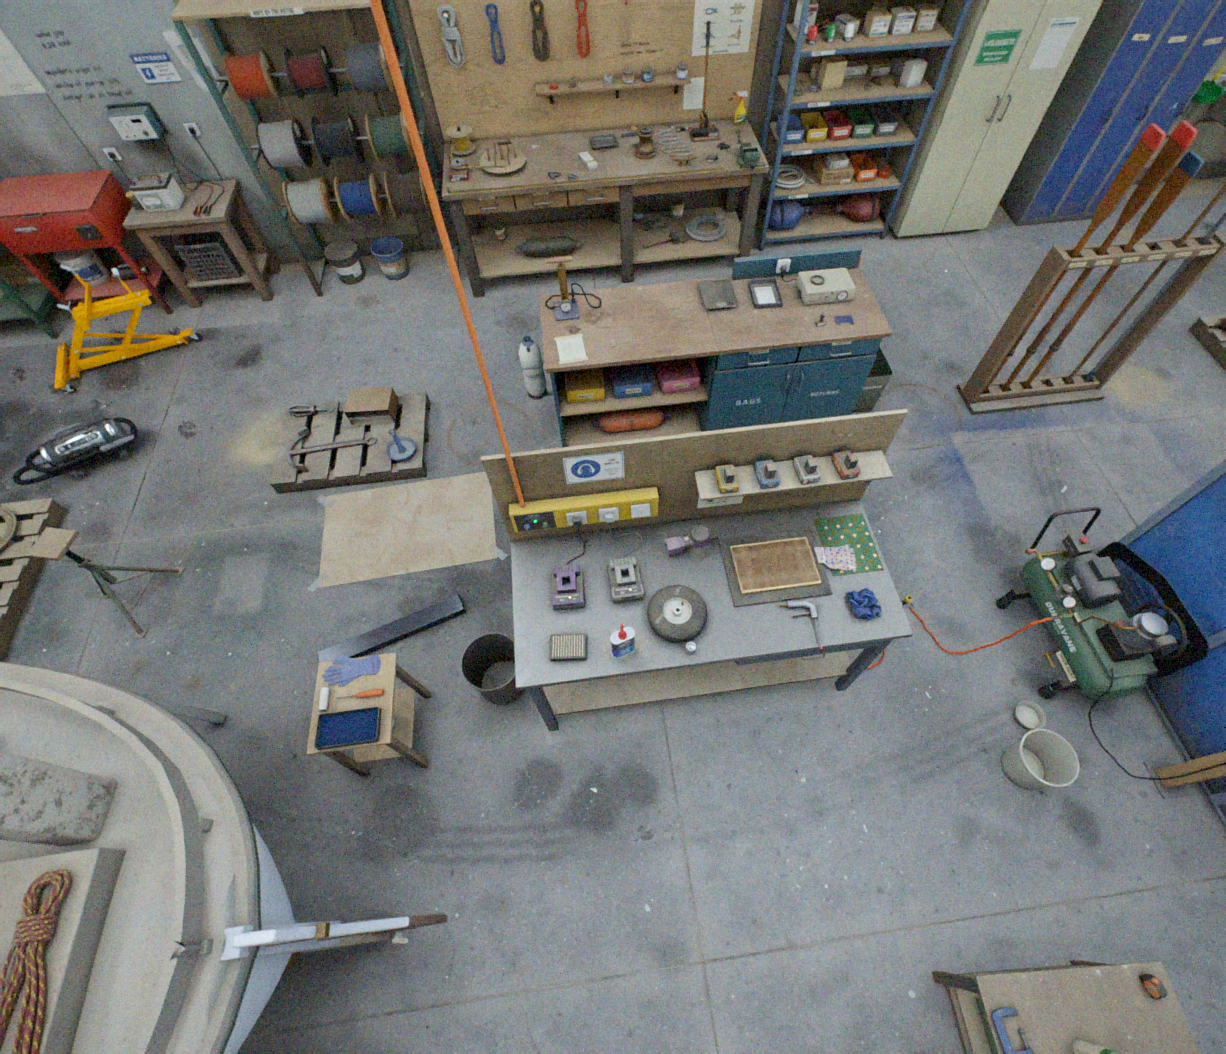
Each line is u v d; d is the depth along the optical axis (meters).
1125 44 4.429
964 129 4.722
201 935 1.781
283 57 3.900
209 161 4.667
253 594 3.749
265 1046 2.628
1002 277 5.237
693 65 4.547
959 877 2.932
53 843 1.896
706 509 2.866
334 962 2.781
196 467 4.264
